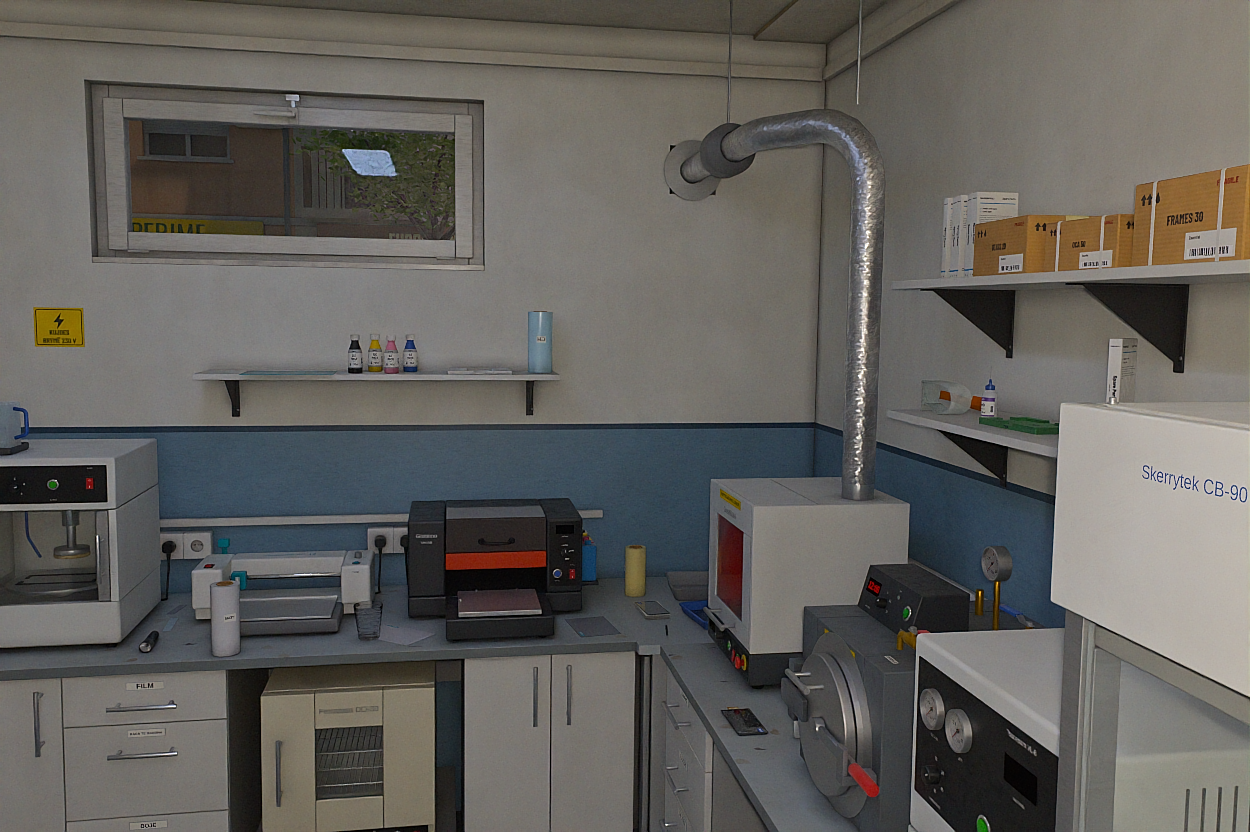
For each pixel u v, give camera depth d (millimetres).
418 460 3500
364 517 3472
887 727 1765
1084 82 2158
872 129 3219
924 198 2871
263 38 3270
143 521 3065
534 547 3342
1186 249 1544
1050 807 1254
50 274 3256
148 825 2797
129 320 3307
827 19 3295
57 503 2788
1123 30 2036
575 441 3584
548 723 2958
